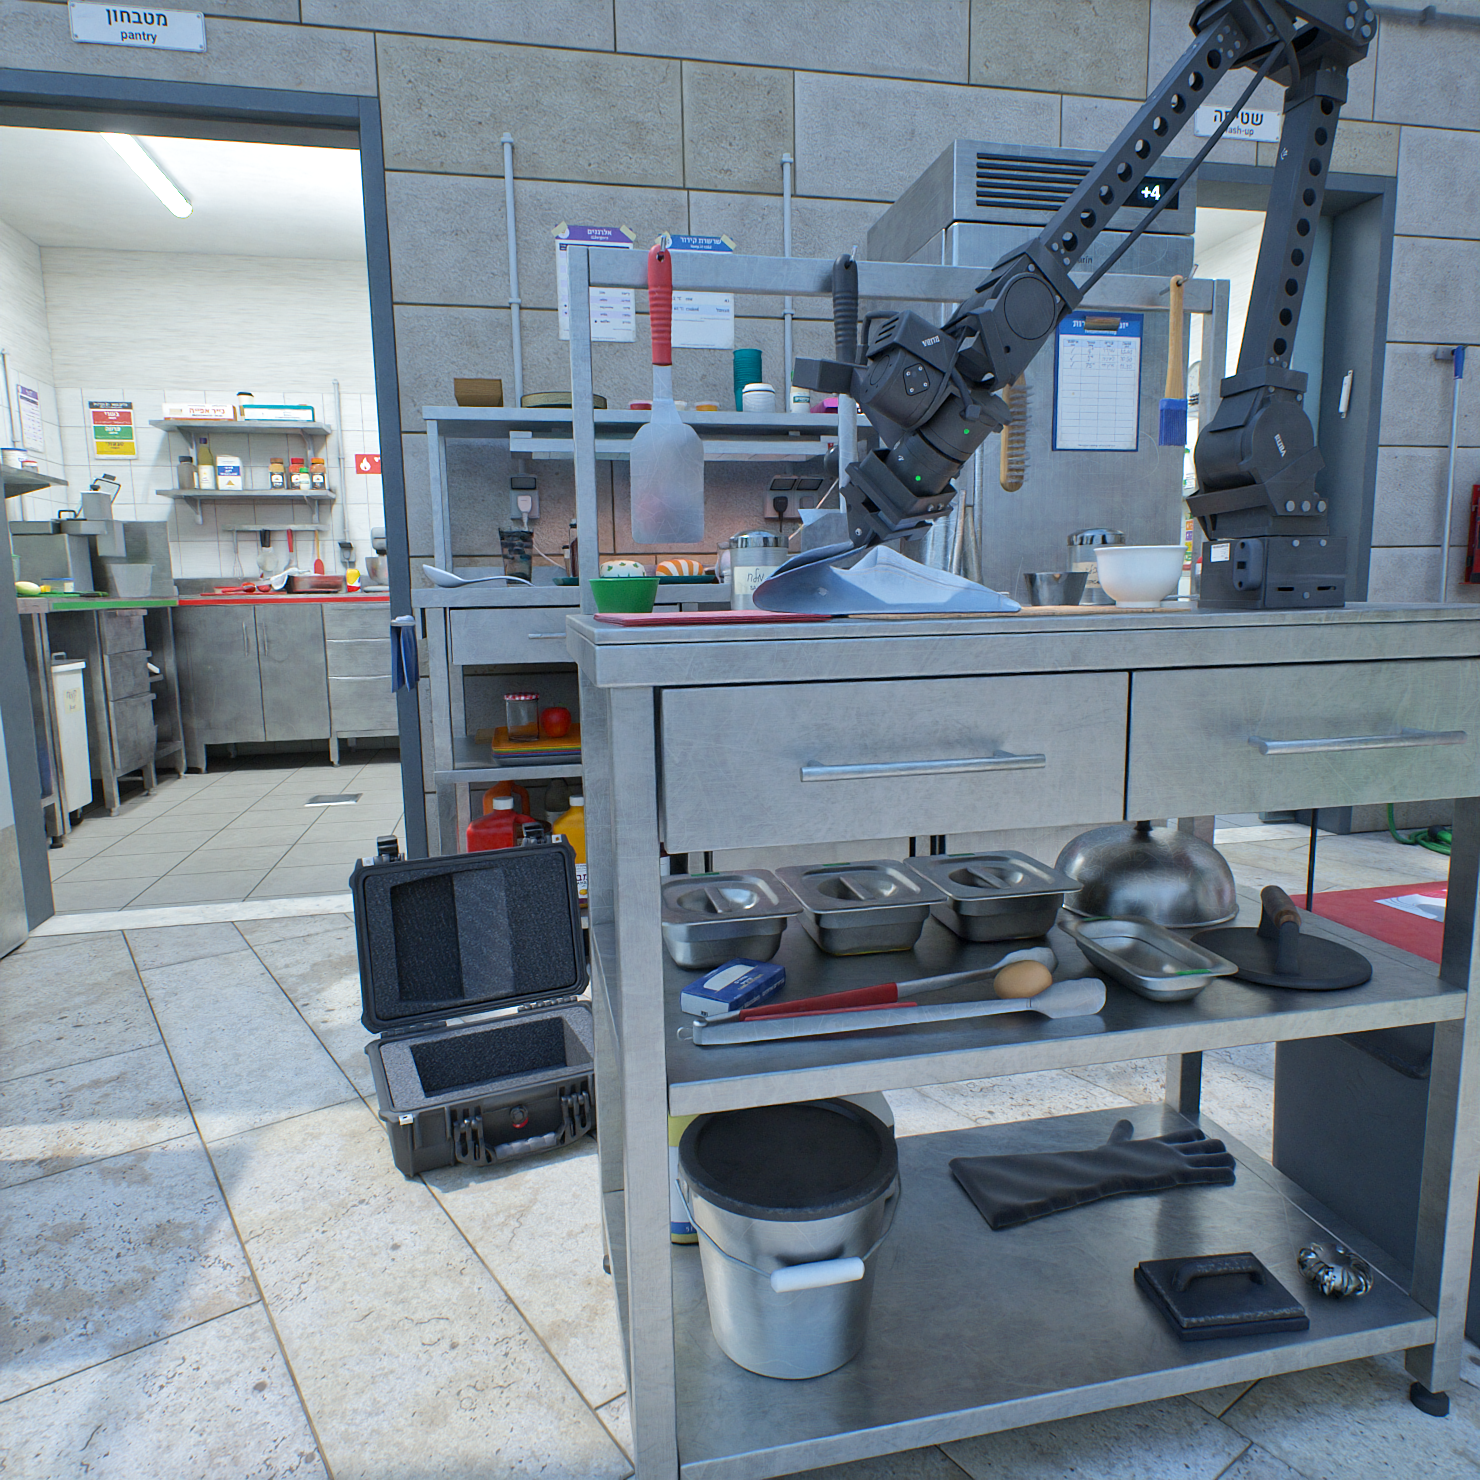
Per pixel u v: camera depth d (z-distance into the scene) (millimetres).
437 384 2706
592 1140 1643
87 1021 2142
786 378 2875
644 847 803
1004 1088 1789
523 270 2711
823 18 2782
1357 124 3158
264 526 5545
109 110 2505
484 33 2612
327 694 5176
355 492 5658
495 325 2715
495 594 2171
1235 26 874
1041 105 2942
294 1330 1229
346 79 2561
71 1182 1550
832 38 2794
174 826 3963
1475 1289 1162
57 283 5221
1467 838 993
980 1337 1036
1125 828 1299
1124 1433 1059
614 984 1052
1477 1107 1022
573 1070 1641
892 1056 880
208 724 5077
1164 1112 1468
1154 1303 1076
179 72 2484
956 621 808
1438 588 3406
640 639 757
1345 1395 1103
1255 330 944
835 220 2865
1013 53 2903
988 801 838
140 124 2592
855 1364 1002
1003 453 1254
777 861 2412
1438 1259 1049
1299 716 890
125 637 4284
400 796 4474
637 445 1145
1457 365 3298
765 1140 1055
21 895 2618
